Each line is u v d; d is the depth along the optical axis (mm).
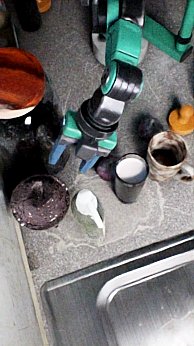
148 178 714
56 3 905
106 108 392
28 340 509
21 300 544
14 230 658
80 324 612
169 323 765
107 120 407
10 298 486
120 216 685
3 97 490
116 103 393
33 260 658
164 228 673
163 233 670
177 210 686
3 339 401
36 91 488
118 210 690
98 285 635
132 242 665
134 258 651
